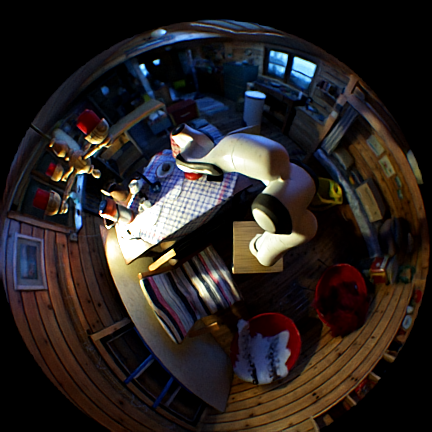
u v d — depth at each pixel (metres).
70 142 0.612
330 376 0.325
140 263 1.117
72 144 0.666
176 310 0.821
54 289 0.365
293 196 0.219
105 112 1.852
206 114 1.966
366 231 0.889
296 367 0.713
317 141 1.009
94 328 0.550
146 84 1.101
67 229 0.682
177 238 0.969
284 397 0.419
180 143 0.417
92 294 0.729
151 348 0.652
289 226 0.243
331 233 1.385
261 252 0.528
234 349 0.856
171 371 0.611
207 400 0.538
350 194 0.965
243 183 0.837
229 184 0.845
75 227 0.794
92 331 0.517
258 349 0.920
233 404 0.566
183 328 0.763
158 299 0.748
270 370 0.702
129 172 1.589
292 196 0.219
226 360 1.199
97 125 0.162
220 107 1.976
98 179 1.446
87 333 0.459
